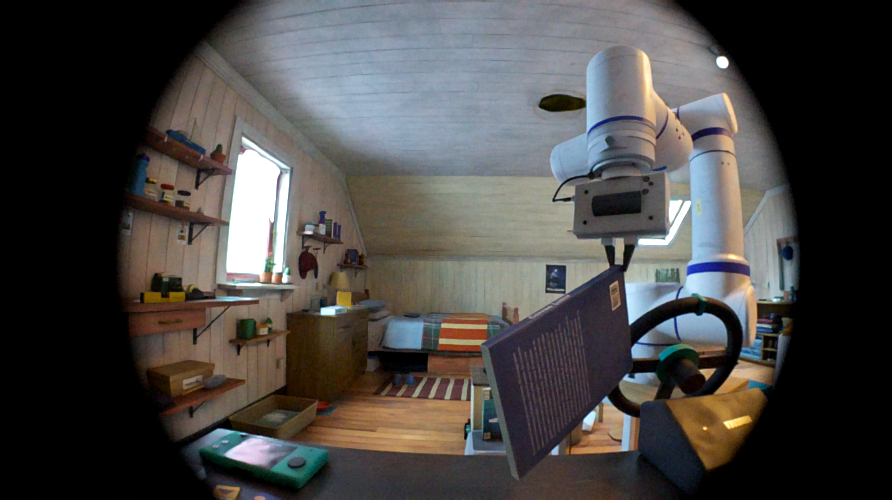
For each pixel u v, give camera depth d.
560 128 2.310
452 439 1.788
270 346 2.128
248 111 1.799
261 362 2.013
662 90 1.721
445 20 1.316
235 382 1.397
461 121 2.257
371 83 1.797
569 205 3.639
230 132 1.658
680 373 0.431
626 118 0.382
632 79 0.386
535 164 3.045
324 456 0.382
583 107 2.001
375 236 4.077
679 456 0.315
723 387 0.678
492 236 4.015
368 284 4.289
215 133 1.537
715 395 0.368
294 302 2.476
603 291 0.375
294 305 2.475
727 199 0.693
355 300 3.745
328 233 2.871
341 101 1.982
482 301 4.226
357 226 3.917
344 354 2.508
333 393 2.287
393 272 4.296
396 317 3.526
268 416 1.806
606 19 1.240
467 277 4.262
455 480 0.365
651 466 0.373
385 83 1.801
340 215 3.409
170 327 0.997
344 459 0.401
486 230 3.947
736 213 0.683
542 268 4.246
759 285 3.455
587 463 0.397
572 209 3.678
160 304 0.938
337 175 3.252
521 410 0.295
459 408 2.278
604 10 1.189
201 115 1.412
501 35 1.403
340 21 1.297
